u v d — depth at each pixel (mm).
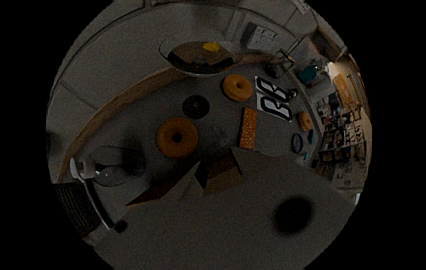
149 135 222
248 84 254
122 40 71
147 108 234
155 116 234
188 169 222
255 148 259
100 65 77
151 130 225
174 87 259
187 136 197
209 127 250
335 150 1017
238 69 316
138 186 190
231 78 247
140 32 82
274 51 301
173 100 250
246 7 80
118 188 174
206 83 277
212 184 120
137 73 170
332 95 2142
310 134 326
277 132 285
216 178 122
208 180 120
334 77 1605
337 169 797
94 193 138
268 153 263
